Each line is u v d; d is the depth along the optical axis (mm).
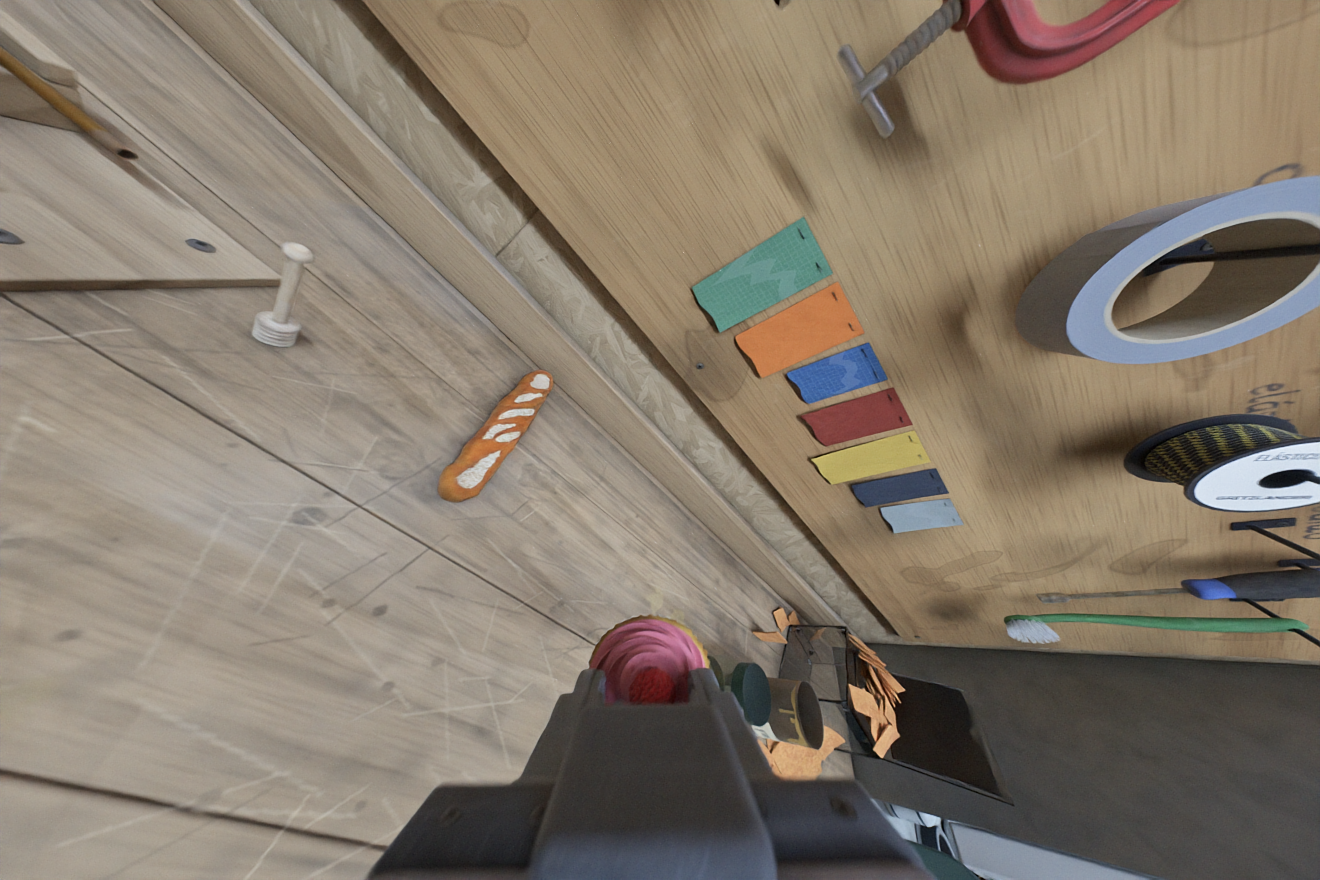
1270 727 430
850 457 403
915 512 435
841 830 61
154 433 179
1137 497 345
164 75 263
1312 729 416
